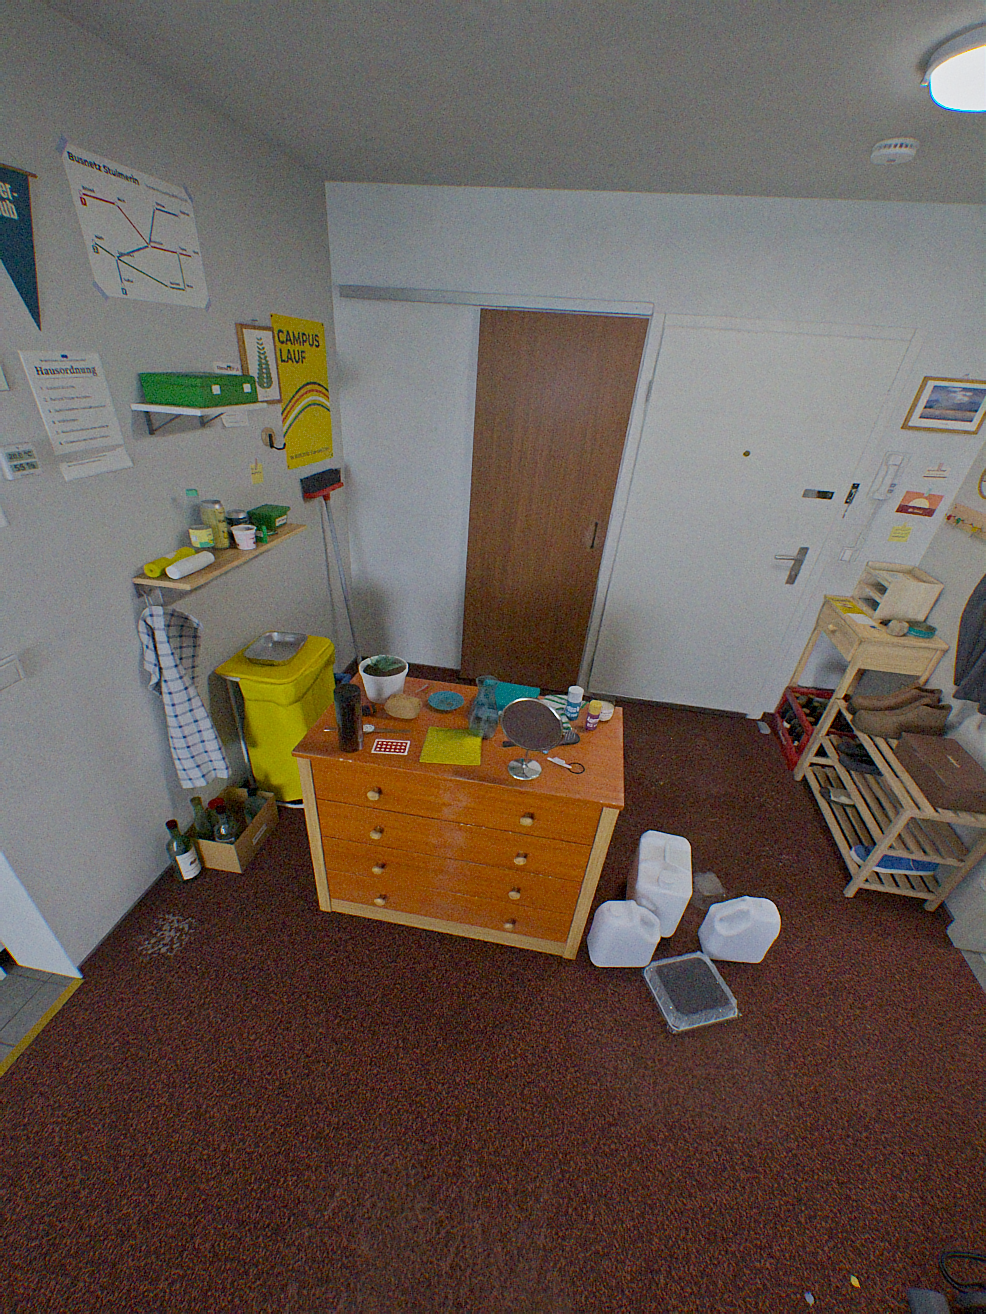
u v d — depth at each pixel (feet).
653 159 5.495
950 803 5.899
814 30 3.289
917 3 2.995
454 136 5.272
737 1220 4.109
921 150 4.846
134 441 4.859
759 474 7.884
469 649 10.270
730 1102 4.772
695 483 8.095
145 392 4.815
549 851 4.991
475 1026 5.184
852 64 3.612
